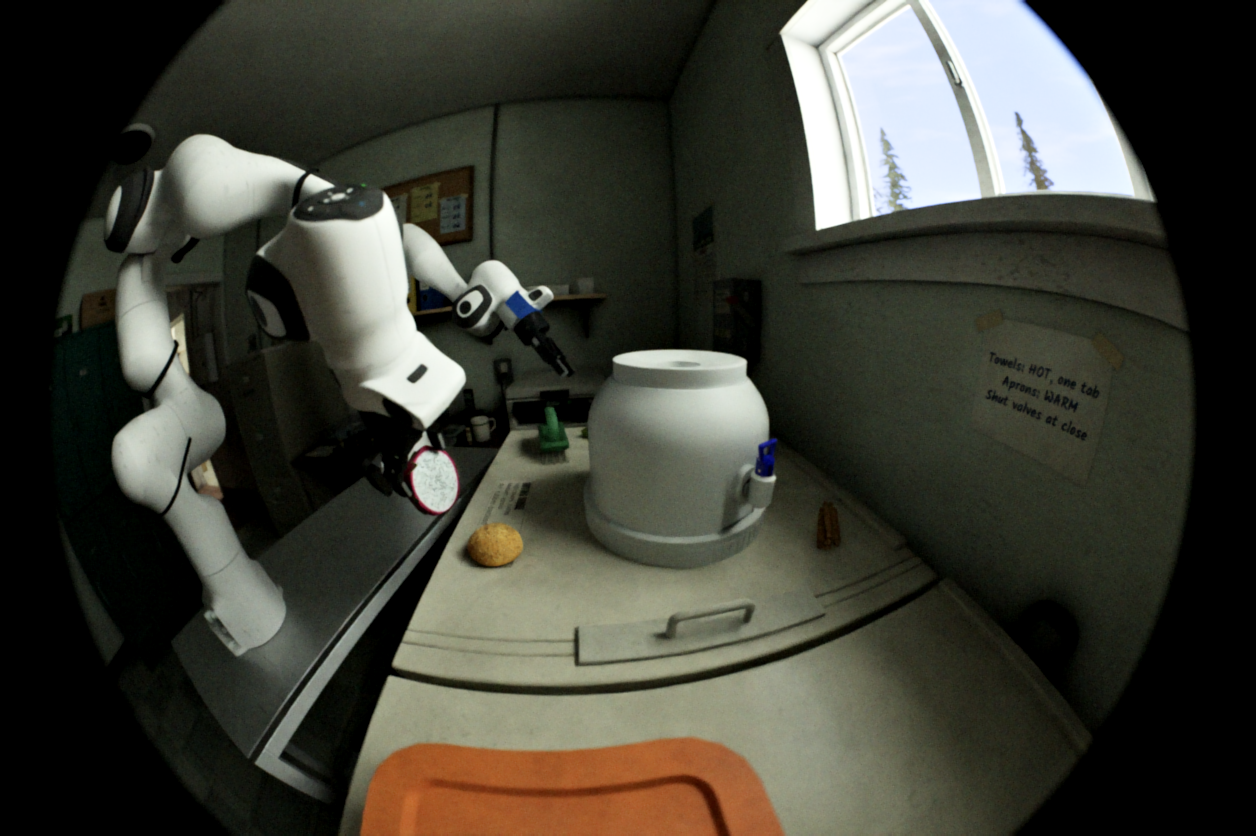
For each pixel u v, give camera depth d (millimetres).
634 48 885
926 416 364
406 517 632
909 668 174
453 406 1776
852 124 442
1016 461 202
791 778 120
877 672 187
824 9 235
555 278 1631
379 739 134
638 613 311
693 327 1512
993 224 168
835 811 78
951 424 315
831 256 528
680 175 1405
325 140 959
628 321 1739
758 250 832
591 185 1491
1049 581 116
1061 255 93
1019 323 184
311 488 1248
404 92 887
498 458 693
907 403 403
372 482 296
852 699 171
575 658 257
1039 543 147
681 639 268
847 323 533
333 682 731
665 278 1686
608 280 1662
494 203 1463
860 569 324
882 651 206
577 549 416
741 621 281
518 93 1184
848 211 538
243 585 229
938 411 340
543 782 88
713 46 700
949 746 77
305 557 441
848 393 552
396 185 1313
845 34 280
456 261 1536
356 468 1693
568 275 1633
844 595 292
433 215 1417
